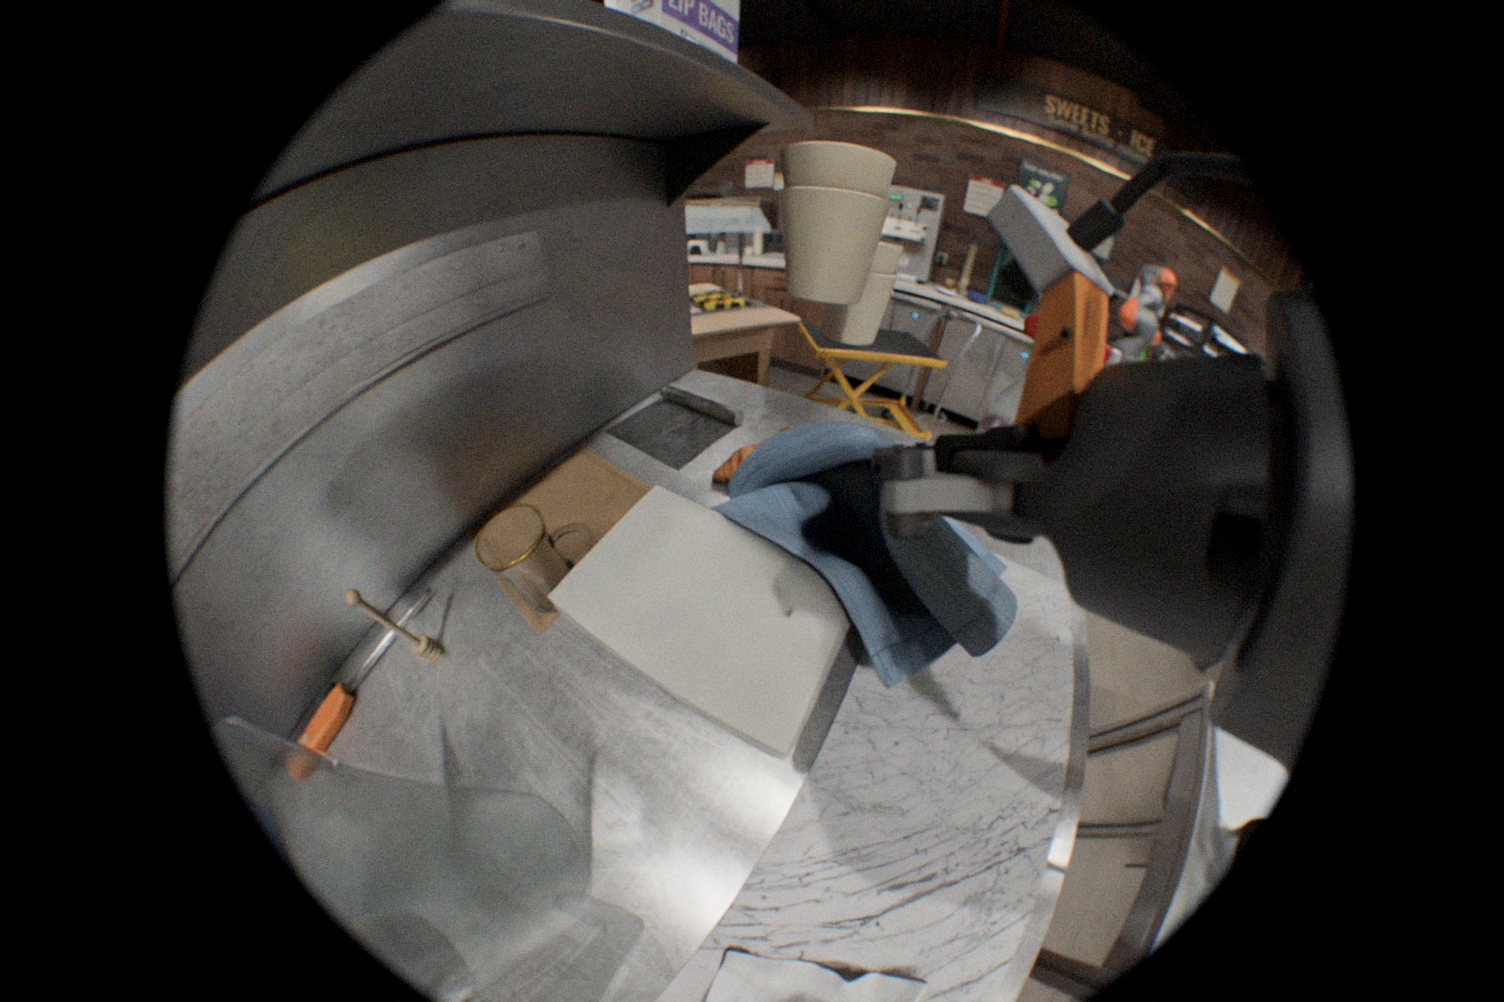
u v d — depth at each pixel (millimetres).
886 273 243
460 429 255
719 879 124
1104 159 750
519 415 315
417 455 219
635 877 119
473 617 230
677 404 478
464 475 276
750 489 311
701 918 103
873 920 99
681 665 170
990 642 164
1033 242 58
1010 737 178
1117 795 537
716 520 246
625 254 337
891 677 177
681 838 142
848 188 135
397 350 160
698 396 457
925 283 1973
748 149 1949
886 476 90
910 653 205
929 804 153
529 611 242
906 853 131
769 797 164
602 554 219
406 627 208
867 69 1091
